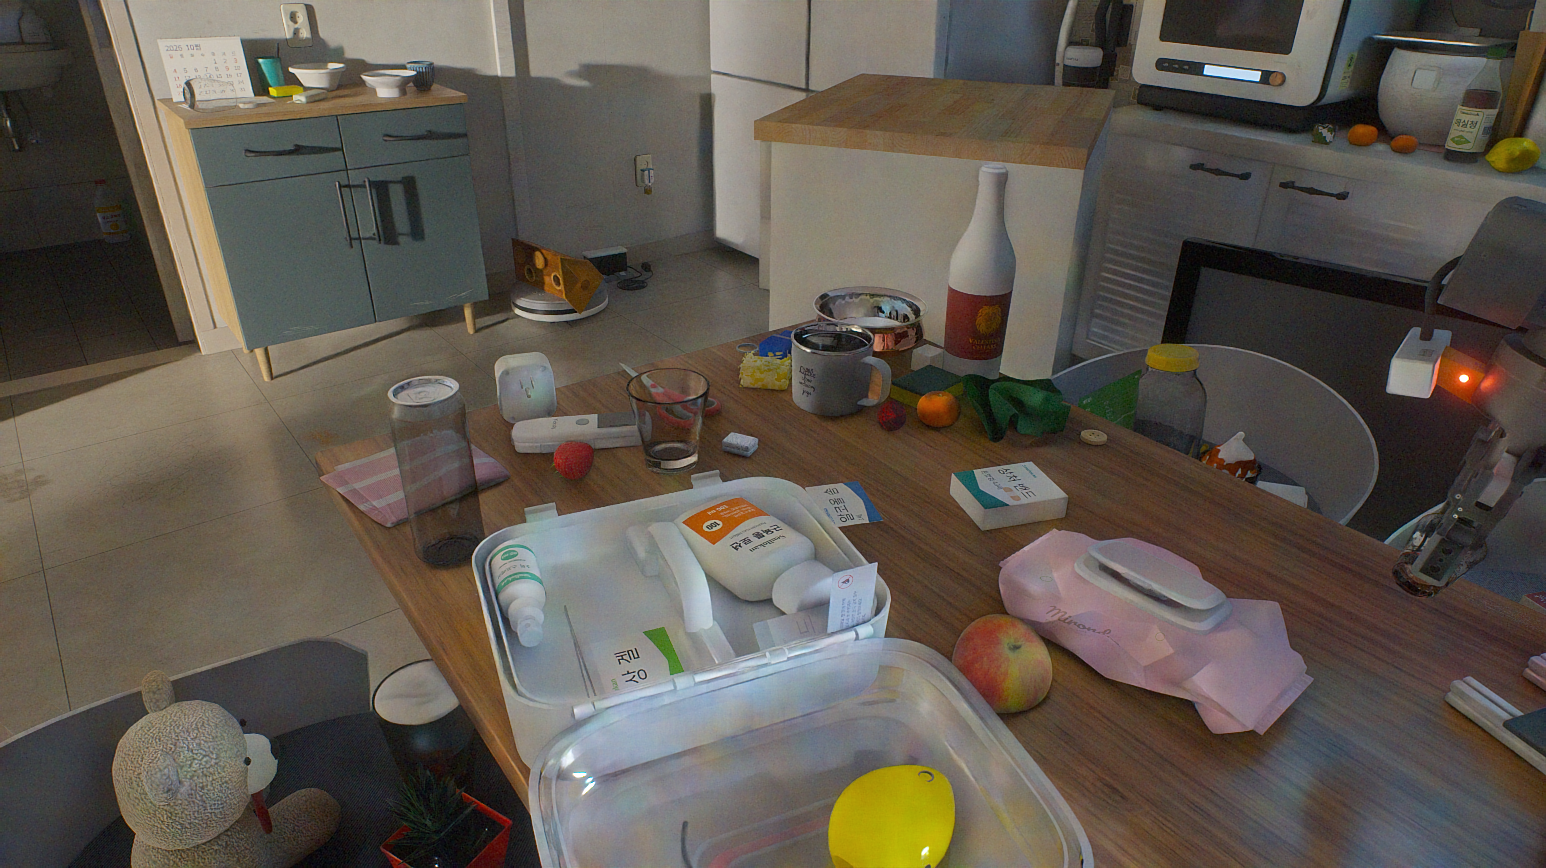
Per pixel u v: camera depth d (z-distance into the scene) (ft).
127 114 9.542
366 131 9.310
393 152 9.537
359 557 7.127
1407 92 7.338
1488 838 2.133
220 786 2.389
